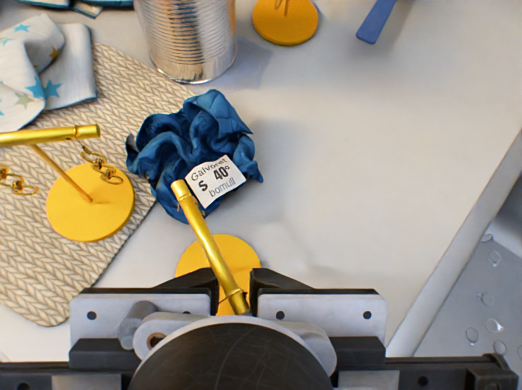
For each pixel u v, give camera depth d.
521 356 0.514
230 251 0.268
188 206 0.182
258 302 0.124
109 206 0.269
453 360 0.124
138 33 0.333
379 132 0.315
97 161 0.213
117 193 0.272
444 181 0.303
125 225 0.270
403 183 0.300
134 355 0.113
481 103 0.332
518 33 0.363
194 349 0.083
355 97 0.325
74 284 0.254
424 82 0.336
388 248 0.281
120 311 0.118
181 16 0.252
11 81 0.278
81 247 0.263
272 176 0.295
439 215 0.293
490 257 0.559
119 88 0.308
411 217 0.291
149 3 0.248
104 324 0.119
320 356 0.102
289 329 0.105
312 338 0.102
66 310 0.249
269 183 0.293
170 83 0.313
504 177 0.307
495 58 0.350
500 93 0.337
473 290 0.541
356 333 0.126
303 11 0.347
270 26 0.338
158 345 0.096
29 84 0.277
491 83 0.340
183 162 0.277
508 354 0.514
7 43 0.274
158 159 0.271
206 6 0.251
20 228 0.265
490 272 0.551
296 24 0.341
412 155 0.310
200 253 0.266
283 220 0.283
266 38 0.337
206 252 0.176
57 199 0.268
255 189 0.290
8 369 0.112
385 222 0.288
